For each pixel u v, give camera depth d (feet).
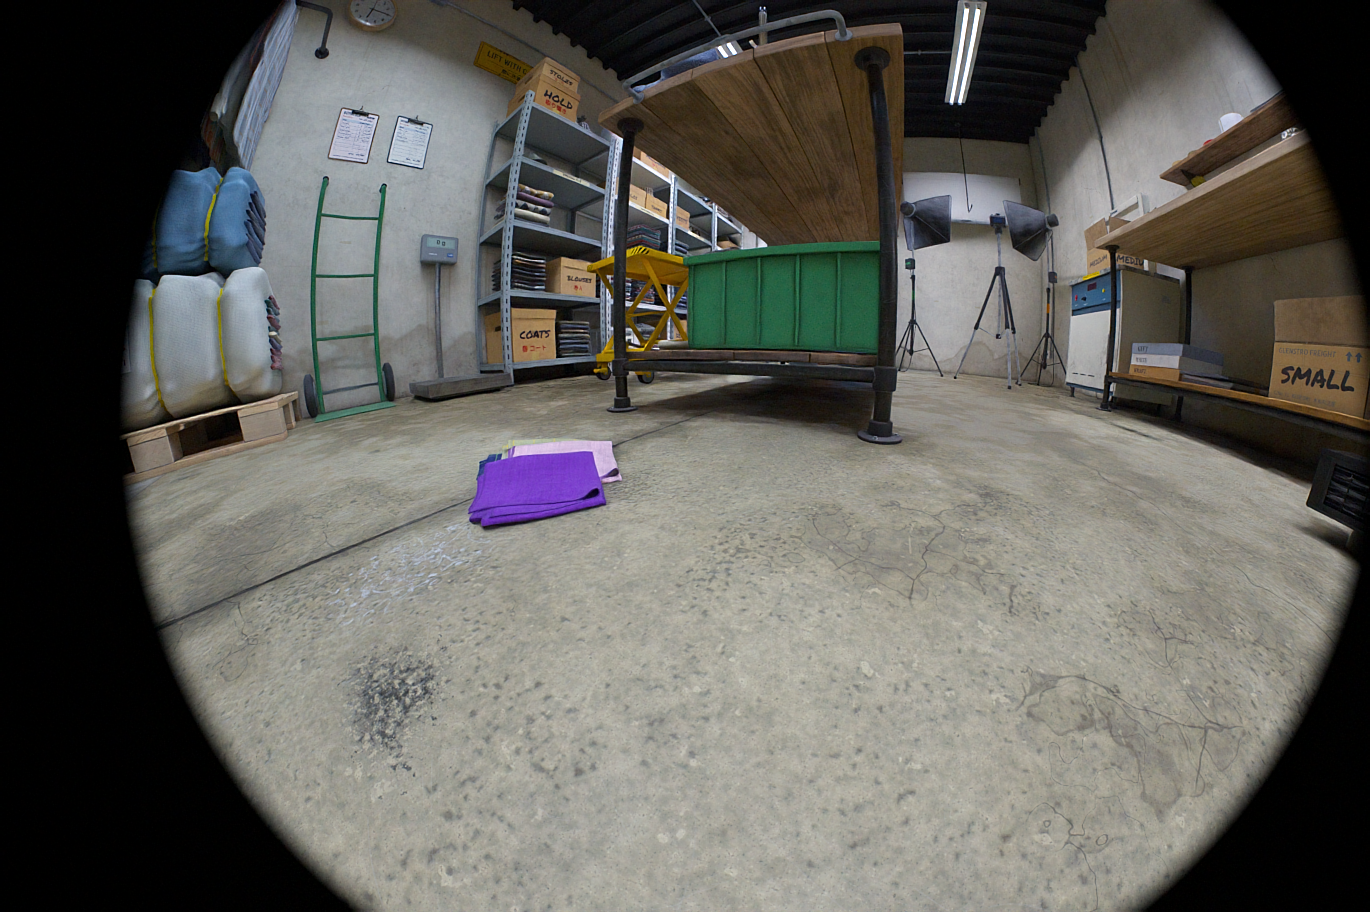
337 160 1.755
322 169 1.595
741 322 2.410
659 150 2.682
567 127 4.676
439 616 0.459
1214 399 1.361
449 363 4.701
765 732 0.359
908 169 9.432
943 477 1.327
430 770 0.175
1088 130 3.849
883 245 1.679
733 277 2.357
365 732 0.165
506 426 2.125
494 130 4.038
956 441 1.897
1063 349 7.352
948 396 4.094
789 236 5.578
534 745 0.281
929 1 3.231
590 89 5.753
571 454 1.264
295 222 1.533
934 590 0.649
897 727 0.343
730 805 0.247
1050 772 0.190
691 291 2.494
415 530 0.728
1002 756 0.246
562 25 3.845
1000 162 7.890
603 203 6.523
